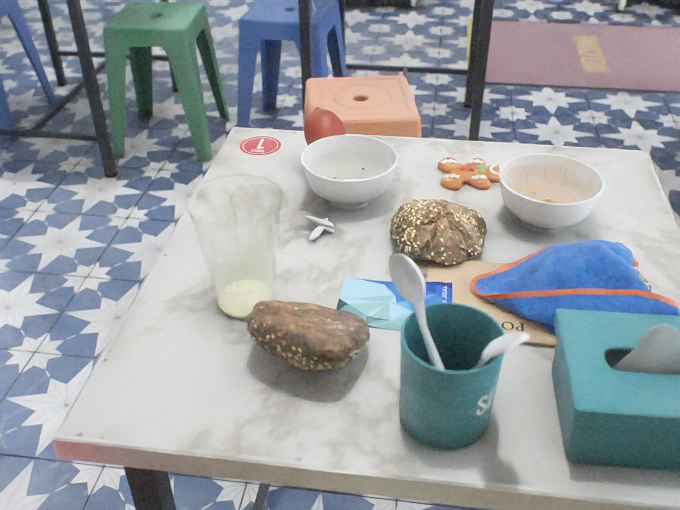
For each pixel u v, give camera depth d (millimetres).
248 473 617
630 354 603
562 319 641
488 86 3049
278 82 2822
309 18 2055
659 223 887
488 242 858
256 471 614
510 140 2660
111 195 2373
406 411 616
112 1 4008
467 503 599
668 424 557
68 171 2501
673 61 3241
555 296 715
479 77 2081
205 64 2685
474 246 816
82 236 2186
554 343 712
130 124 2788
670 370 602
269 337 649
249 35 2414
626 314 646
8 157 2585
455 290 779
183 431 634
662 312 700
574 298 706
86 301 1941
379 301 772
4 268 2061
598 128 2732
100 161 2556
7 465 1515
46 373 1728
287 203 930
